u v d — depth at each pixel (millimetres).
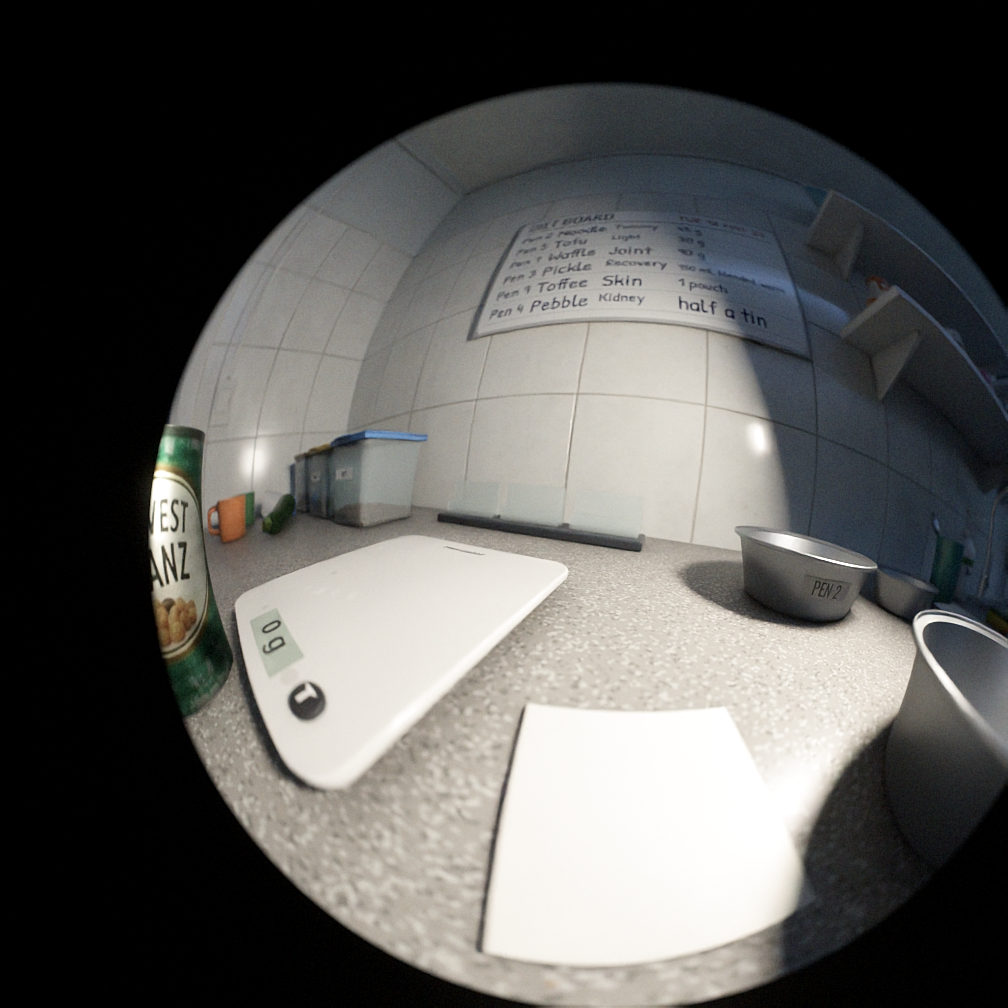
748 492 422
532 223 333
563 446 460
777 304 316
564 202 308
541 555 295
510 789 55
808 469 392
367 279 288
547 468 472
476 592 146
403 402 502
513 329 418
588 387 434
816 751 67
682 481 438
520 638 144
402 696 62
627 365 415
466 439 488
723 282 328
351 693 51
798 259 263
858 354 305
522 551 301
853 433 355
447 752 63
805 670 126
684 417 418
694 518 446
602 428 444
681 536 455
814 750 68
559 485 474
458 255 391
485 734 77
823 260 235
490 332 424
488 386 461
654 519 457
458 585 150
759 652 148
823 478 389
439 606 123
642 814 52
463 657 91
